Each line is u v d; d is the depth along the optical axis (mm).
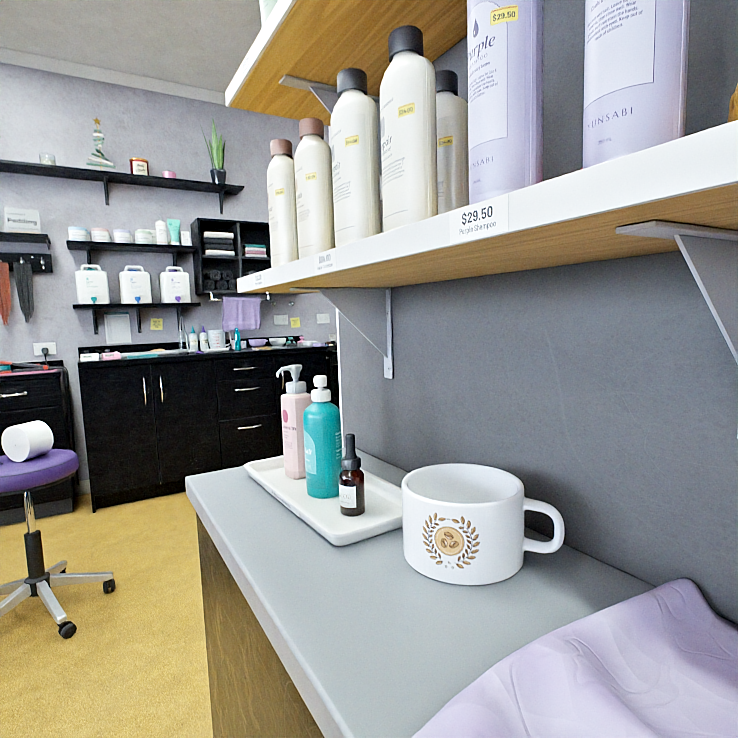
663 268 391
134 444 2875
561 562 460
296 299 3779
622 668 313
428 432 690
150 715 1343
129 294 2971
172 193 3263
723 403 361
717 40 345
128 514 2769
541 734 266
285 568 466
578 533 483
